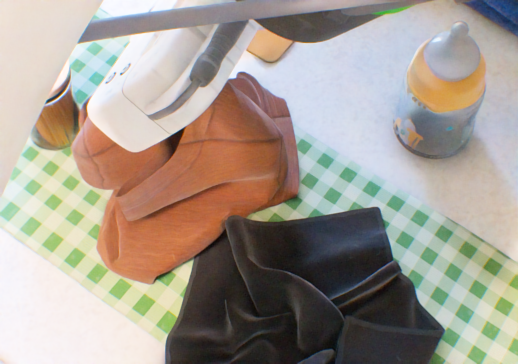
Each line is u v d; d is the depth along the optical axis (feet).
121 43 2.544
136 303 2.183
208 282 2.200
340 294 2.112
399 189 2.313
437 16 2.588
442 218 2.273
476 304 2.167
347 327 2.058
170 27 1.005
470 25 2.571
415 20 2.582
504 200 2.307
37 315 2.179
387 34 2.560
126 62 1.535
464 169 2.352
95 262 2.234
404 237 2.250
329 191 2.314
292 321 2.131
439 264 2.215
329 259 2.202
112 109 1.484
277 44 2.537
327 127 2.418
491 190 2.321
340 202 2.299
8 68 0.704
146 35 1.557
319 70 2.506
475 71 2.140
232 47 1.415
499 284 2.187
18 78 0.718
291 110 2.445
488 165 2.356
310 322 2.068
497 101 2.449
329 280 2.194
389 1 1.126
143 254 2.153
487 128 2.409
